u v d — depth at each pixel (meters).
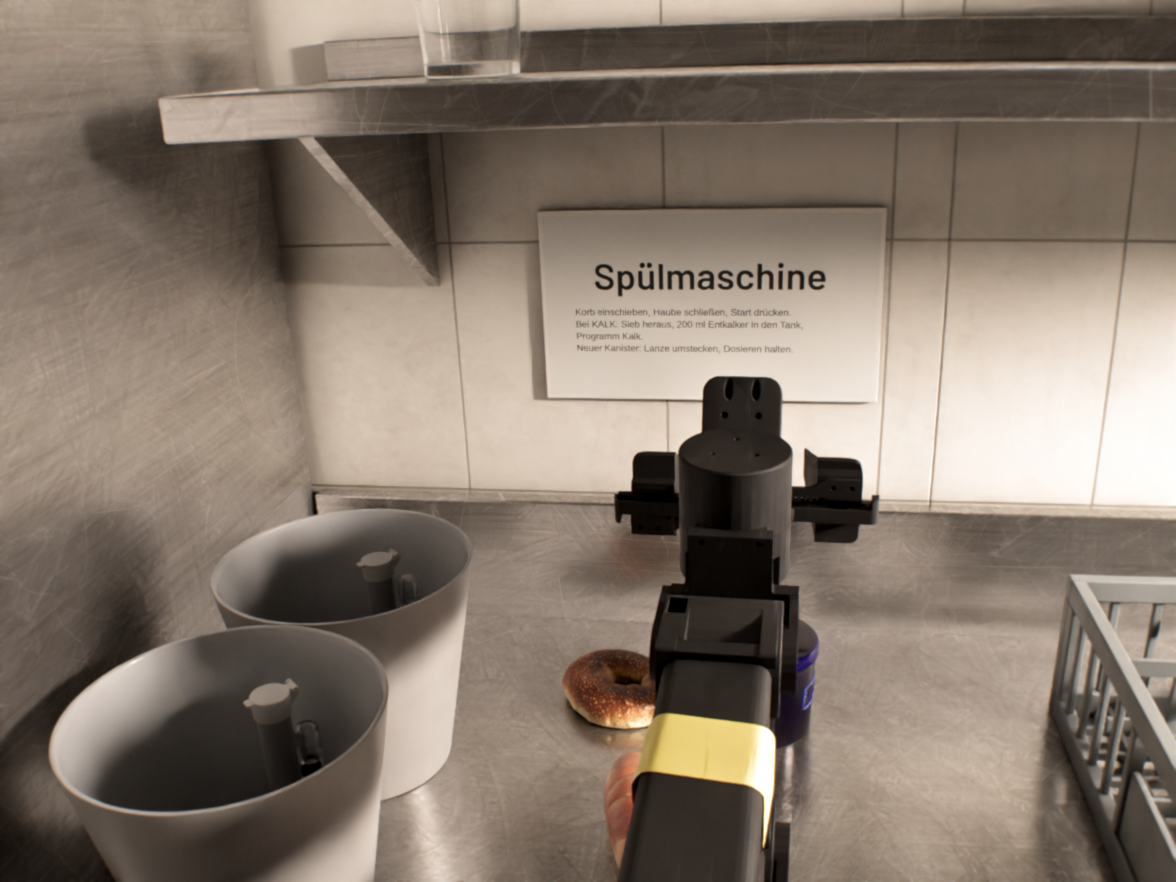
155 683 0.703
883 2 0.853
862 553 1.005
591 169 0.941
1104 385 0.935
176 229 0.819
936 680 0.948
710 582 0.571
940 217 0.907
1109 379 0.933
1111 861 0.717
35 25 0.645
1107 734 0.849
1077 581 0.842
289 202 0.997
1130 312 0.909
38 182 0.656
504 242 0.978
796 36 0.860
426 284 1.005
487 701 0.949
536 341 1.008
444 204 0.974
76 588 0.706
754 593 0.569
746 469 0.553
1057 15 0.834
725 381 0.631
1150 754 0.655
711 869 0.387
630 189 0.942
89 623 0.720
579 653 1.019
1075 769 0.813
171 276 0.814
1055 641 0.999
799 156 0.908
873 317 0.941
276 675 0.734
